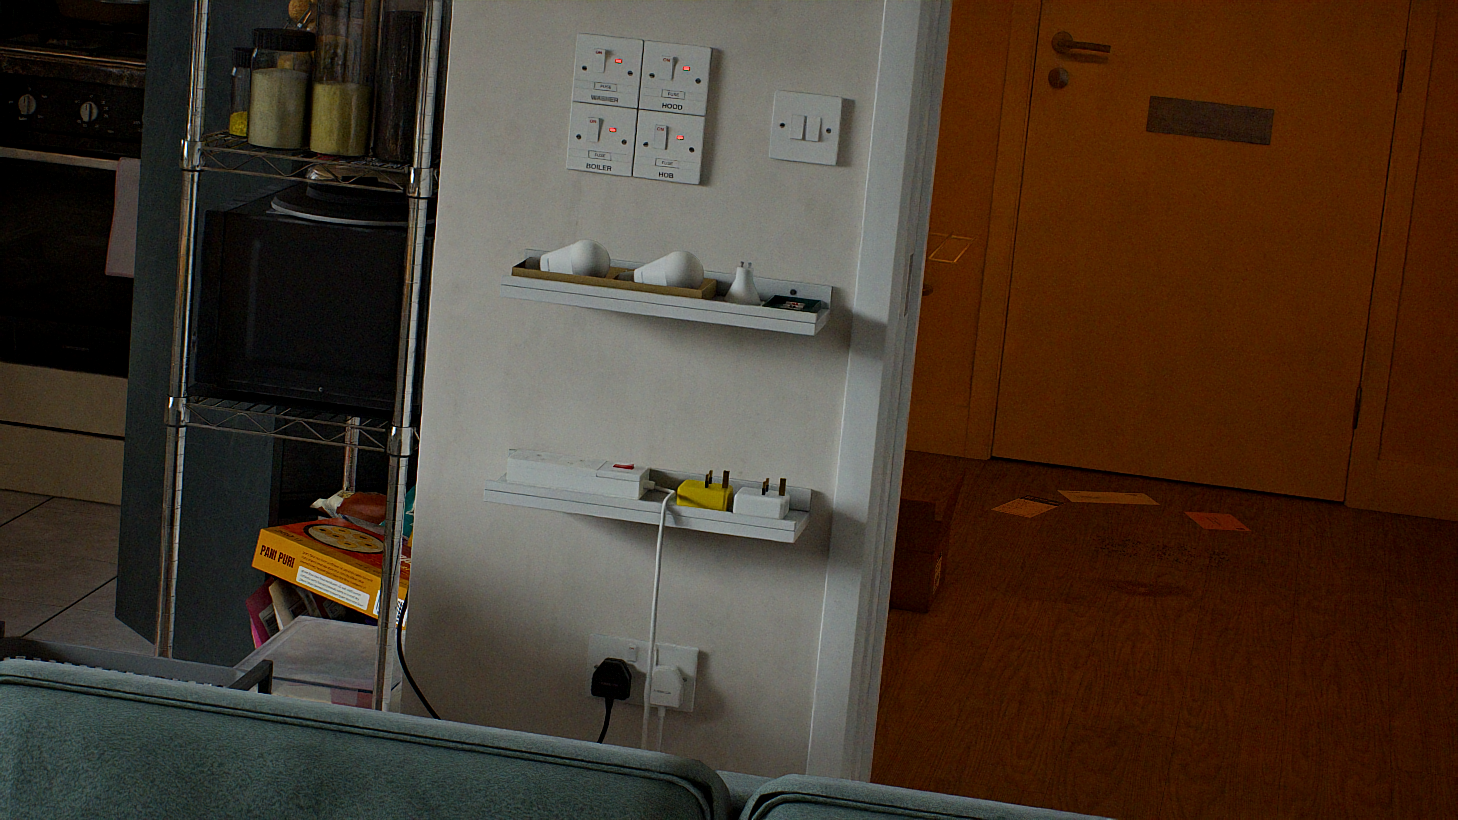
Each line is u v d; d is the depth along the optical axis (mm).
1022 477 7900
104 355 6782
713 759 4410
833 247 4251
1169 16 7792
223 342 4550
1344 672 6437
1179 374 7945
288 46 4440
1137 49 7821
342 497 5299
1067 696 6095
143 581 5908
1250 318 7888
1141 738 5876
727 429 4322
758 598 4357
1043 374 8008
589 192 4298
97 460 6815
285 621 4992
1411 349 7828
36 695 2916
